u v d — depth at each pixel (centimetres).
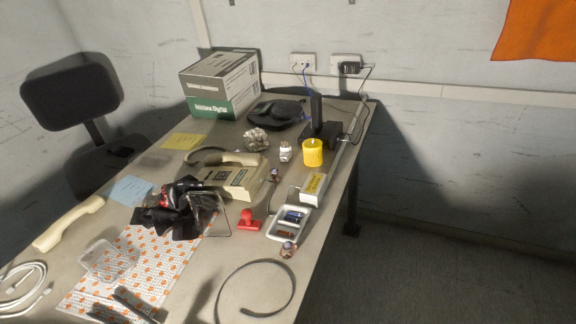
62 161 183.0
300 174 97.7
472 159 132.9
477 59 109.8
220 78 115.7
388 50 119.0
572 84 103.9
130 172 106.7
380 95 130.9
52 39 167.8
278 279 70.0
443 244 159.4
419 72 119.6
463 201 147.2
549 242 143.3
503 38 97.9
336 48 125.9
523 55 97.6
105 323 64.5
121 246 81.2
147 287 71.1
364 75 128.3
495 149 126.6
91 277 74.6
